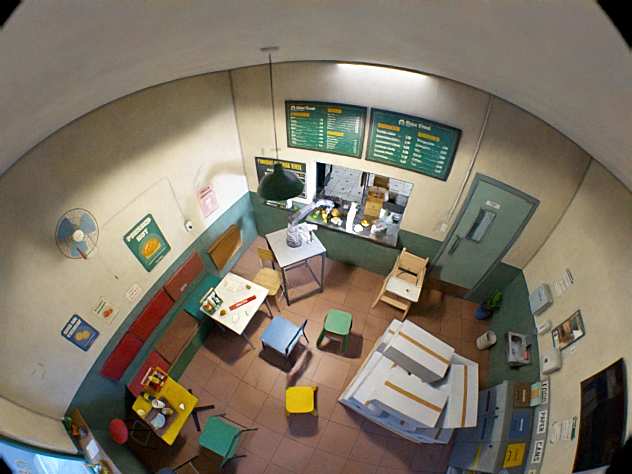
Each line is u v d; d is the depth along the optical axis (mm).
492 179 1699
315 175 2874
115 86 524
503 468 558
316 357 2522
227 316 2163
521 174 1471
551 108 382
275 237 2711
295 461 1548
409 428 1289
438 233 2486
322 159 2518
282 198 1219
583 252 938
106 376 1357
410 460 1424
